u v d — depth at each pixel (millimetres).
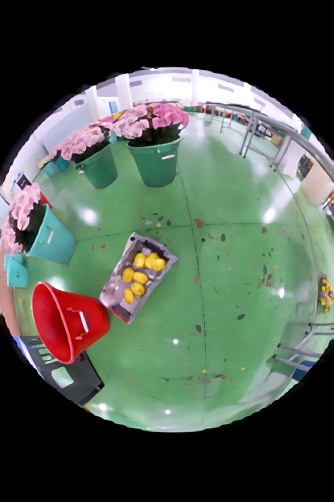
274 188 931
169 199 829
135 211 803
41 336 165
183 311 594
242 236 726
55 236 493
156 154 557
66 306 276
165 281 650
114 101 2213
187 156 1054
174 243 719
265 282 619
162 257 676
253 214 787
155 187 873
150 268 652
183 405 286
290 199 896
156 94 4365
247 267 658
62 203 931
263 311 556
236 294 610
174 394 359
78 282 644
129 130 343
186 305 605
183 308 600
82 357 431
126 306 598
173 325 569
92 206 852
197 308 597
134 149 504
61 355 179
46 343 163
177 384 406
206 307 596
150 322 575
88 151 476
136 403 278
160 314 591
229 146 1252
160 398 335
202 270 664
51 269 671
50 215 428
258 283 619
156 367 467
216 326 555
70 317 261
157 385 401
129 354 497
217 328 551
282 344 419
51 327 276
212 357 483
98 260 694
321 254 637
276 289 594
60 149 836
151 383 408
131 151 550
